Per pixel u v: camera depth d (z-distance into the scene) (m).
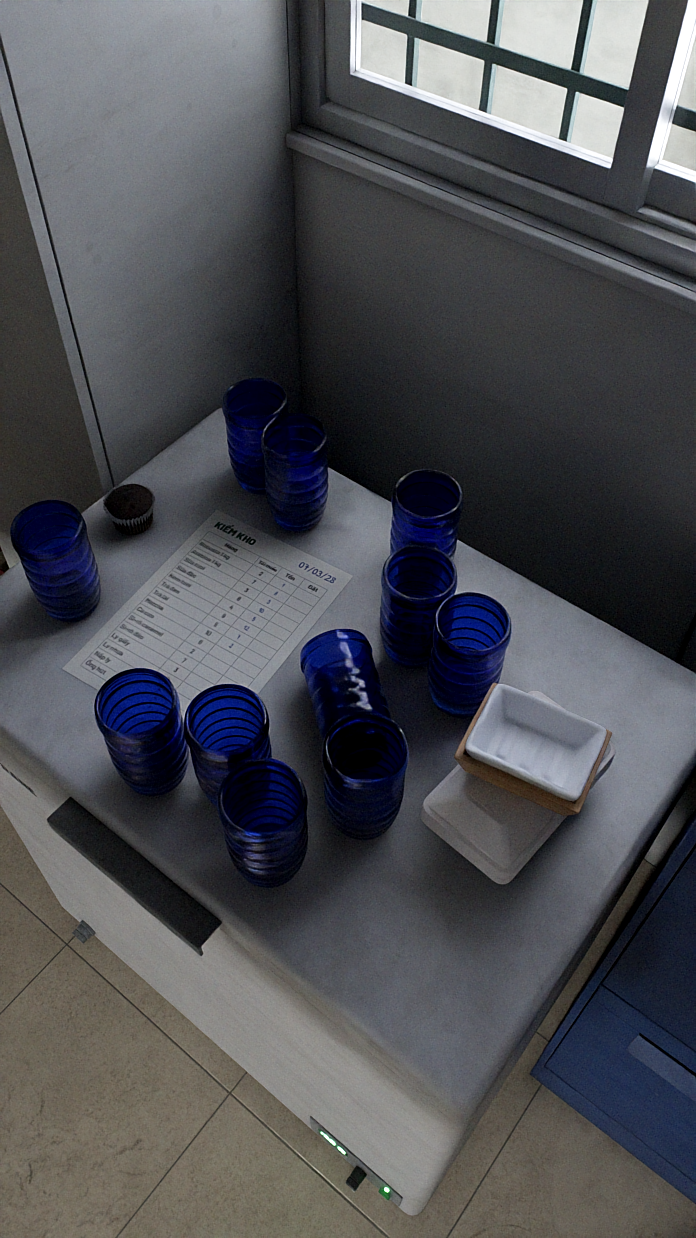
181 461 1.340
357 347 1.480
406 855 0.996
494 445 1.427
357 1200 1.548
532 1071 1.638
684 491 1.259
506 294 1.239
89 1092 1.642
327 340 1.513
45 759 1.063
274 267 1.408
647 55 0.979
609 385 1.228
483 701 0.964
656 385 1.183
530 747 0.945
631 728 1.086
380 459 1.619
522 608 1.187
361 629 1.168
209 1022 1.516
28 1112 1.624
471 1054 0.882
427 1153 1.080
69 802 1.050
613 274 1.107
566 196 1.134
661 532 1.329
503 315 1.264
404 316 1.377
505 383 1.336
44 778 1.082
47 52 0.951
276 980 1.005
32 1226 1.527
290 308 1.490
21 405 1.346
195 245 1.254
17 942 1.794
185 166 1.171
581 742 0.944
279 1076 1.412
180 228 1.217
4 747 1.116
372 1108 1.117
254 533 1.260
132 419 1.326
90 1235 1.519
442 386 1.418
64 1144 1.595
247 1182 1.563
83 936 1.697
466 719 1.093
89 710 1.100
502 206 1.176
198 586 1.207
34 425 1.361
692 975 1.078
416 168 1.229
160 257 1.214
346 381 1.547
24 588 1.206
